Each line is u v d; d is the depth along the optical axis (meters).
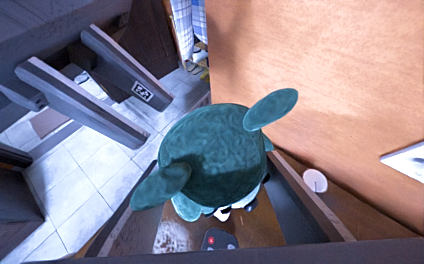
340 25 0.167
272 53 0.238
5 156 1.160
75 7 0.070
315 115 0.266
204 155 0.064
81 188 1.196
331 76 0.208
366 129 0.226
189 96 1.664
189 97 1.656
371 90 0.190
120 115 0.083
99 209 1.111
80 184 1.213
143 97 0.109
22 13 0.058
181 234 0.290
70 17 0.071
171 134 0.072
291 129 0.328
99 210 1.107
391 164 0.231
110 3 0.088
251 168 0.070
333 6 0.161
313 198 0.056
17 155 1.247
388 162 0.231
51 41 0.070
